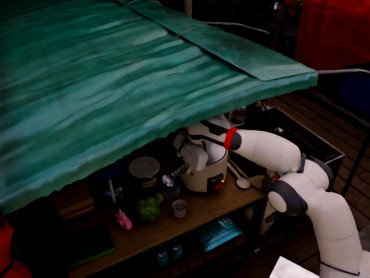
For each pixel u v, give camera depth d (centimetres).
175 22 169.7
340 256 84.9
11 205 84.7
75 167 87.8
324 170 91.7
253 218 174.5
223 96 101.5
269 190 90.2
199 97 103.9
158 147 233.0
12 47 181.1
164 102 106.1
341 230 82.9
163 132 95.8
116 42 158.3
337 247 84.4
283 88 110.3
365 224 211.8
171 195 159.1
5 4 286.8
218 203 157.9
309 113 319.1
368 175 248.2
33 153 96.8
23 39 187.9
